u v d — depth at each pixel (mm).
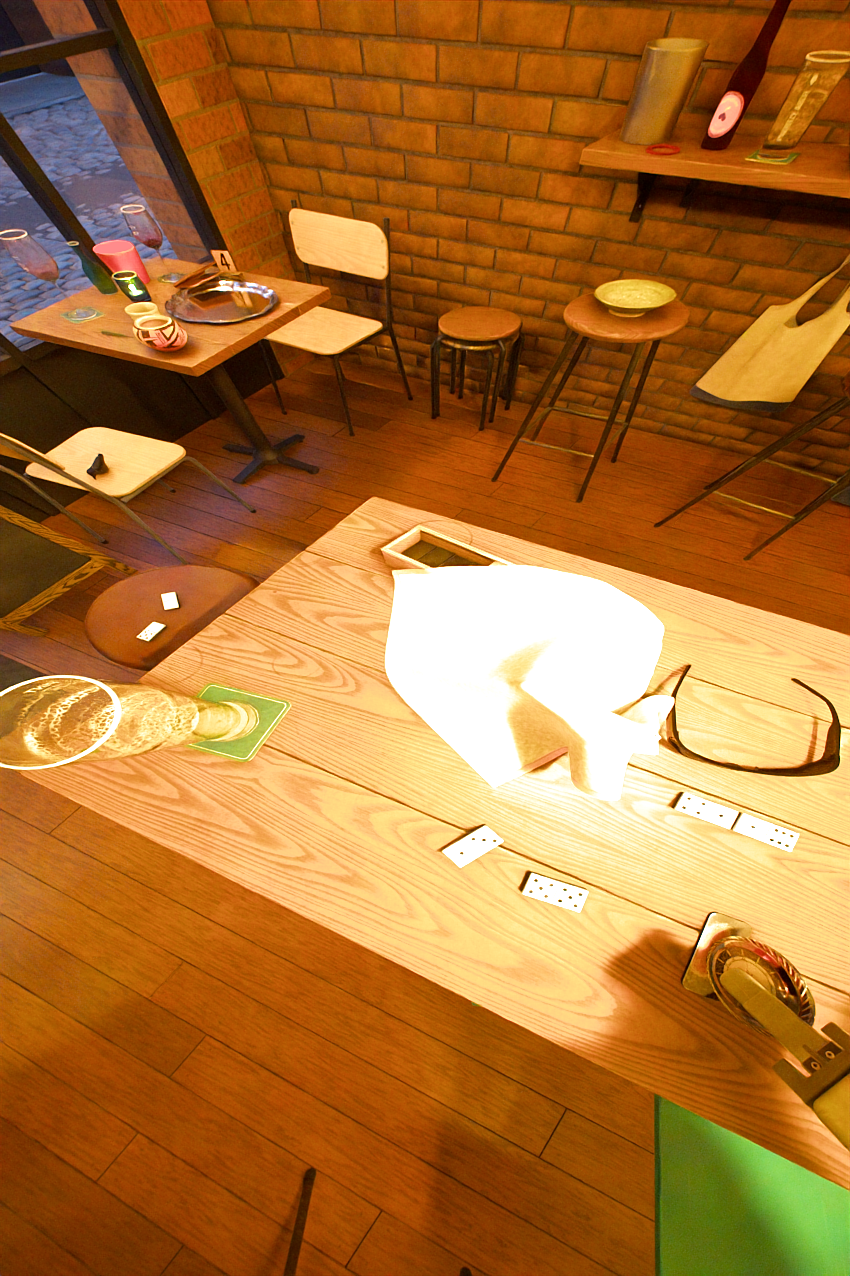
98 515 1787
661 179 1151
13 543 1308
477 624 451
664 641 453
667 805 381
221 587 766
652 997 322
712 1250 365
